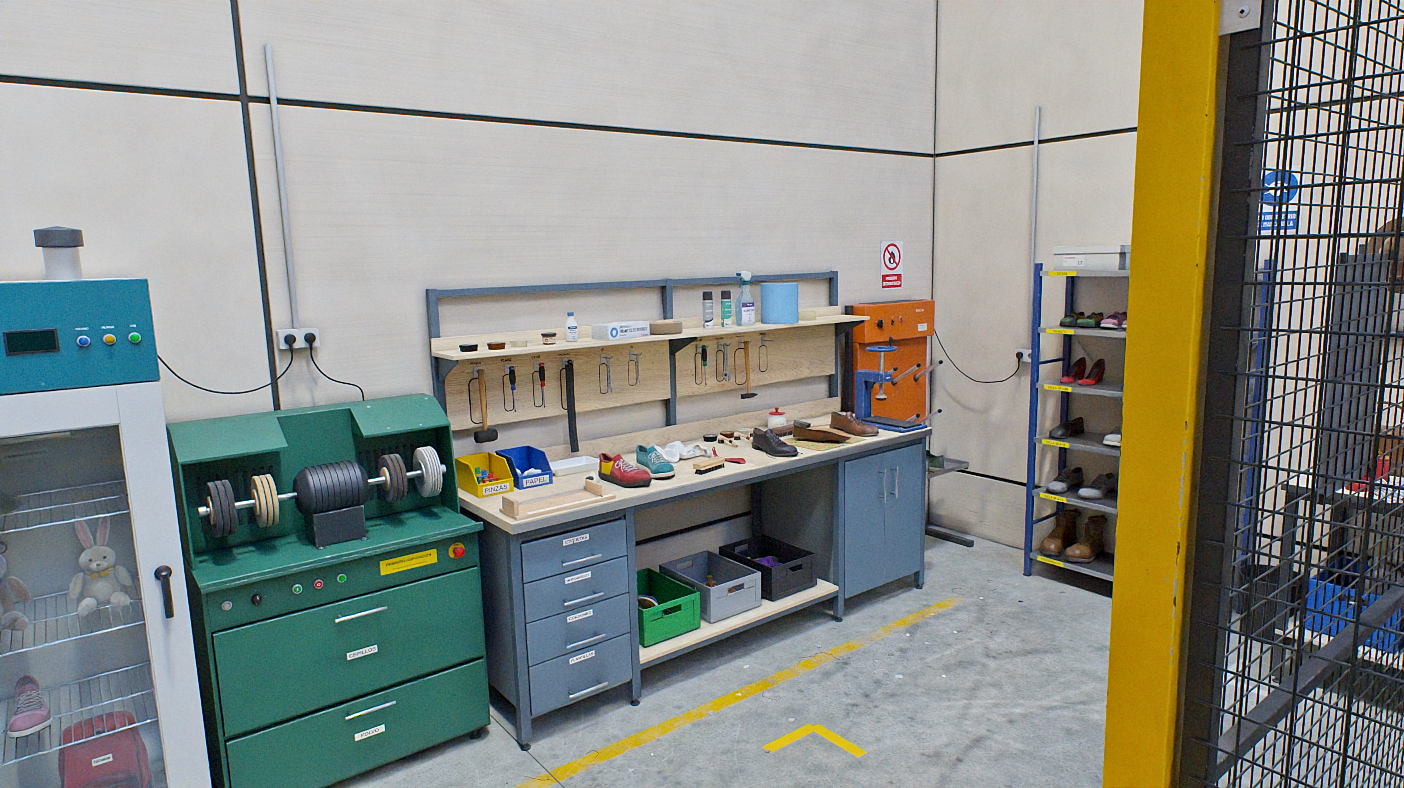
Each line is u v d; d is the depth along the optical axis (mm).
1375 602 1446
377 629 2929
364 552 2841
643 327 3809
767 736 3217
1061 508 4860
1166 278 766
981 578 4708
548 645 3168
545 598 3139
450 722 3136
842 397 5020
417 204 3362
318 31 3076
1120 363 4530
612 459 3572
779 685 3596
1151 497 799
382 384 3353
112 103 2728
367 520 3204
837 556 4141
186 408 2947
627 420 4092
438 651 3076
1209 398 765
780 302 4278
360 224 3237
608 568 3298
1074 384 4457
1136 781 843
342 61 3136
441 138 3392
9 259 2612
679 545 4375
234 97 2945
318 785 2862
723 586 3780
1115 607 840
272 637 2721
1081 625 4091
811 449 4003
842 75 4733
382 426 3100
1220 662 796
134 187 2788
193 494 2854
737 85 4285
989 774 2949
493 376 3587
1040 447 4960
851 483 4129
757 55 4344
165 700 2492
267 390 3100
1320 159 3726
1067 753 3059
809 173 4659
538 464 3603
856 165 4881
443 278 3459
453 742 3232
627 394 4016
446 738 3133
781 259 4599
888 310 4927
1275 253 707
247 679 2688
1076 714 3313
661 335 3854
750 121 4362
